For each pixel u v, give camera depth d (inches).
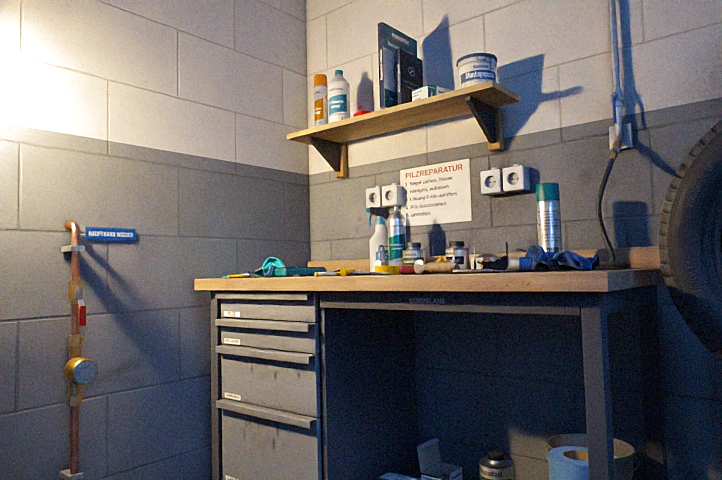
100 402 65.72
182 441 73.79
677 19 59.64
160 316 72.38
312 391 62.52
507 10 72.54
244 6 86.56
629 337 61.74
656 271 53.30
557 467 49.84
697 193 41.96
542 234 59.49
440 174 78.20
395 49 75.46
